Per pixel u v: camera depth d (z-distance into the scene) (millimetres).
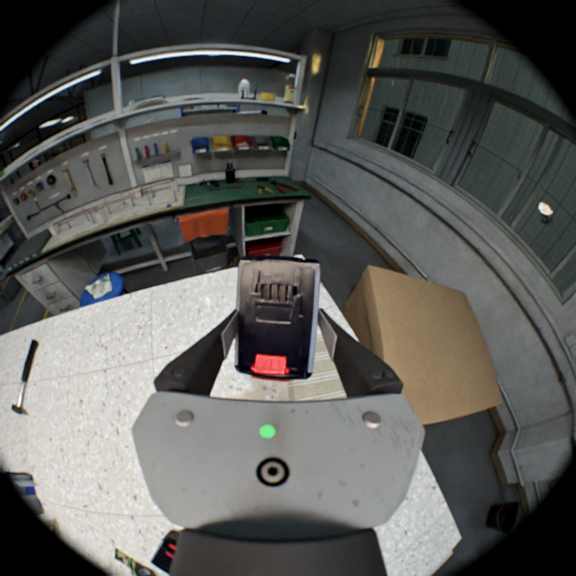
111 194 881
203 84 1678
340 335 113
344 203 2582
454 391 644
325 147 2523
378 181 1893
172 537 117
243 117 905
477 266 1100
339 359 106
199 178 1113
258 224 1257
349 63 1328
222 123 889
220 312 547
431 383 680
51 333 349
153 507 170
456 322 966
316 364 476
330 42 1268
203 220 952
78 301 921
